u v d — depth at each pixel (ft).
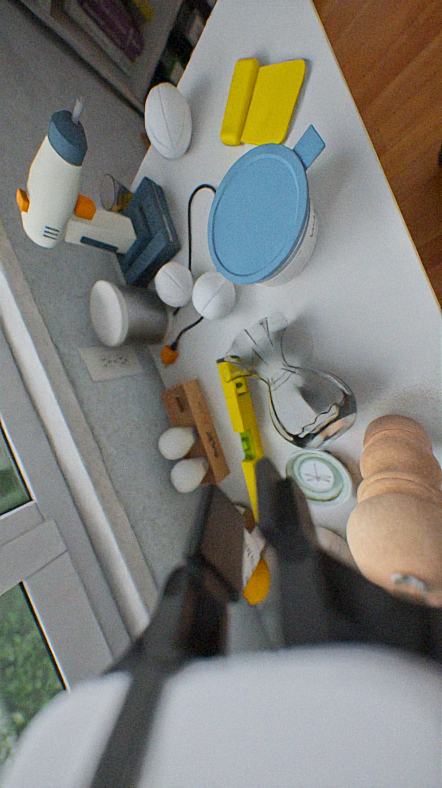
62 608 1.139
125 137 2.406
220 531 0.319
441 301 2.358
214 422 1.451
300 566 0.186
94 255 1.653
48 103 1.774
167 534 1.413
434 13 1.949
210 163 1.039
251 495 1.216
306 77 0.764
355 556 0.441
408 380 0.804
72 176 0.828
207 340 1.315
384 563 0.386
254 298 1.075
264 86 0.821
